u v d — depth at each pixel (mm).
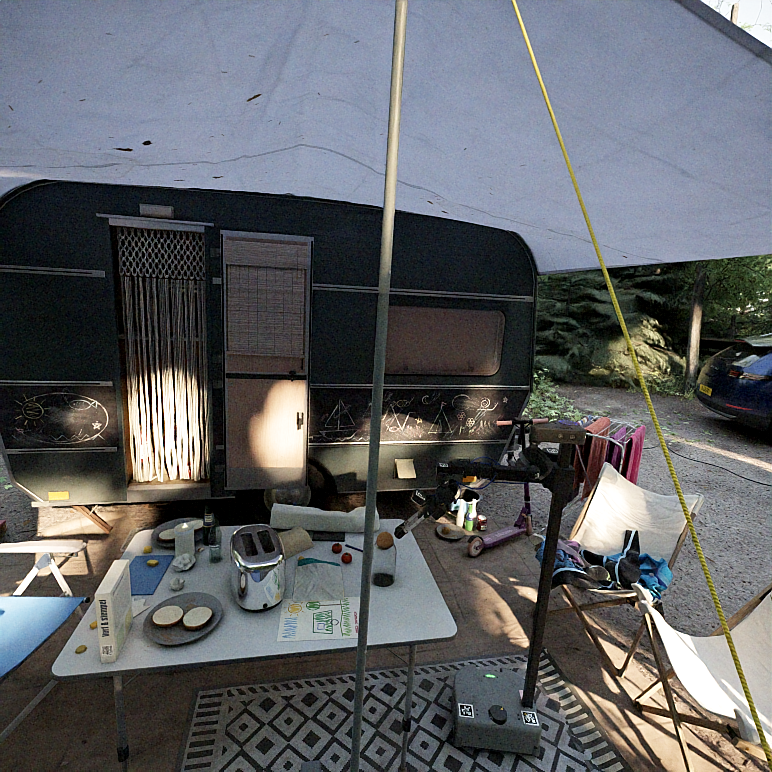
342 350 3177
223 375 3005
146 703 1985
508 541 3480
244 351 2942
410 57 1131
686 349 10819
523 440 3466
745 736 1464
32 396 2811
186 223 2765
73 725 1870
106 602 1327
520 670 2271
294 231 2938
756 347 6372
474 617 2634
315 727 1915
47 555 1993
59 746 1784
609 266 2604
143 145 1479
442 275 3218
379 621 1610
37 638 1762
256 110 1374
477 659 2325
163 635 1483
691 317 9798
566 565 2445
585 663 2347
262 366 3007
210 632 1514
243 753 1793
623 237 1911
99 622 1336
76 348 2807
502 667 2285
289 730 1898
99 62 1018
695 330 9741
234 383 3001
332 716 1971
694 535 293
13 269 2642
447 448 3526
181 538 1873
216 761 1759
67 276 2713
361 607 859
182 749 1795
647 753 1894
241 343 2928
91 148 1446
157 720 1910
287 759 1779
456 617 2627
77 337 2795
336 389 3228
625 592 2220
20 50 929
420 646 2396
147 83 1129
